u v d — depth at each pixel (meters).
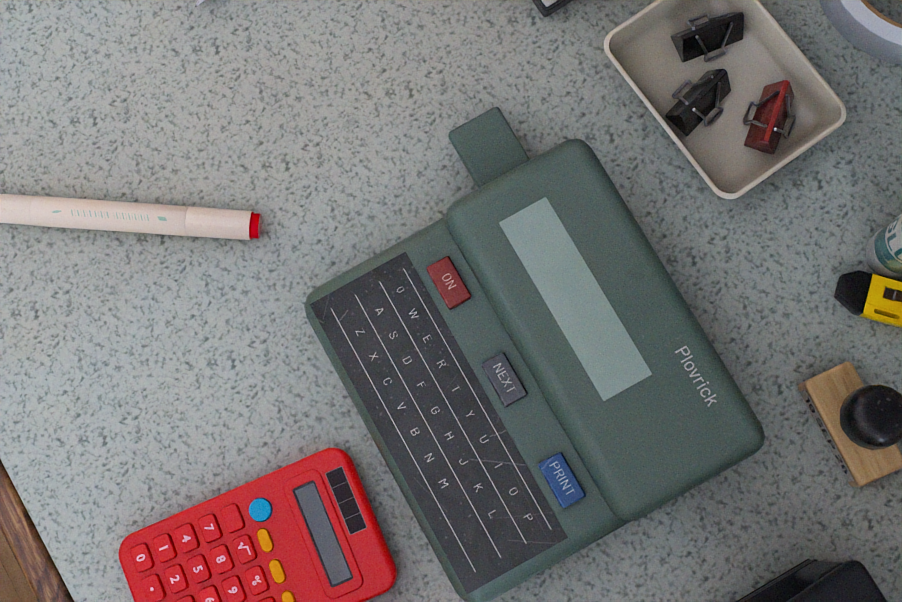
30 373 0.689
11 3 0.732
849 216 0.676
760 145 0.673
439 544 0.620
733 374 0.664
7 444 0.682
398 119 0.703
